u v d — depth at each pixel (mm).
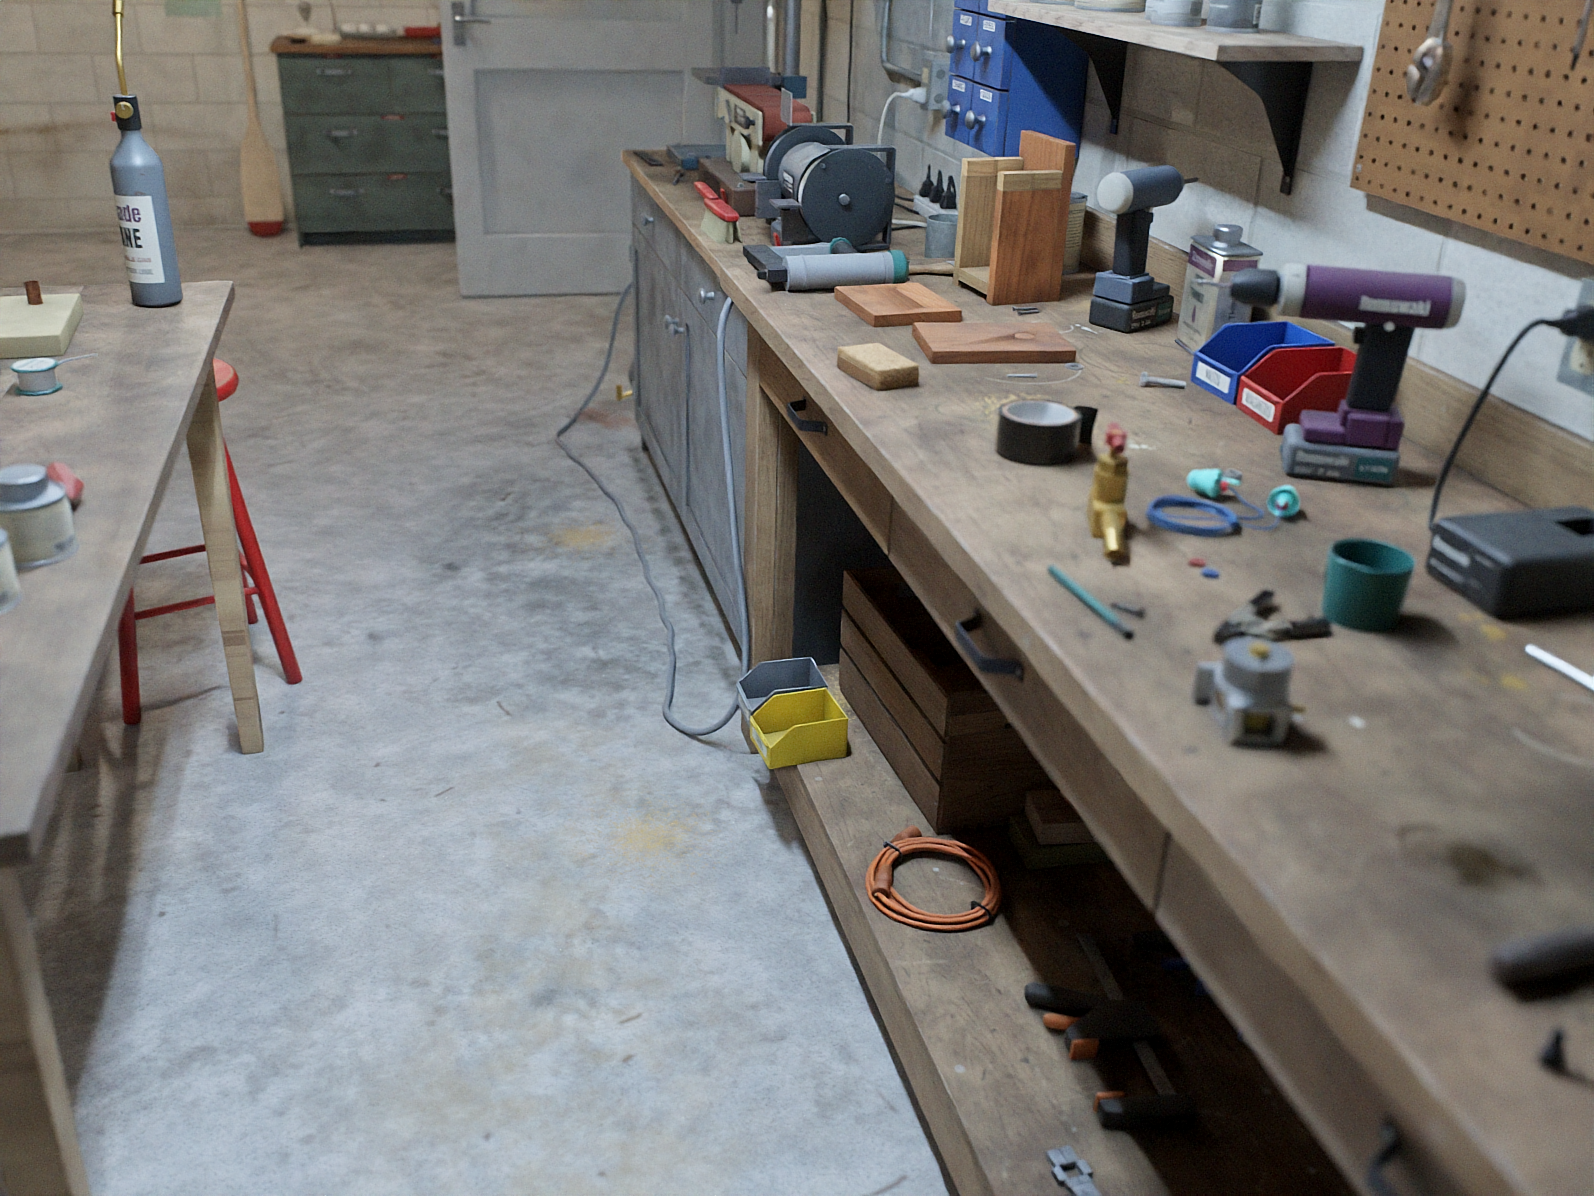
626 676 2989
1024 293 2256
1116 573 1363
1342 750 1088
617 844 2464
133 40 6235
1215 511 1500
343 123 6155
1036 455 1607
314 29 6200
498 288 5671
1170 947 1962
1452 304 1498
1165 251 2252
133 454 1675
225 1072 1969
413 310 5482
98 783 2582
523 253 5633
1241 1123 1703
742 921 2290
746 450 2546
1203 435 1725
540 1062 2003
